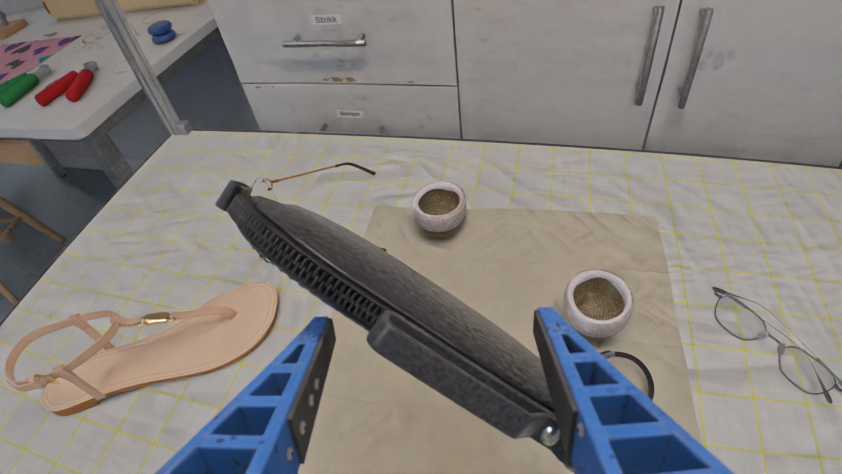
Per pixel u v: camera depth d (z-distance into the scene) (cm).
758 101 68.4
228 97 153.3
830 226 44.5
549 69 74.5
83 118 75.5
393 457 34.6
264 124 99.9
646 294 41.9
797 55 61.5
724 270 42.6
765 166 51.8
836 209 45.9
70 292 50.6
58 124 75.5
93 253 54.8
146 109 167.6
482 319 14.5
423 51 77.8
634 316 40.4
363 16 75.6
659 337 38.7
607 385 8.7
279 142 66.5
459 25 72.8
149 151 186.3
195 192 60.7
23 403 41.0
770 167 51.6
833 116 66.1
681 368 36.4
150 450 36.8
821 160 72.2
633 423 8.4
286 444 8.4
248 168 63.0
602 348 38.7
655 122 76.3
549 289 43.6
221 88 151.1
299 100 92.5
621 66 70.8
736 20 60.8
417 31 75.3
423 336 10.0
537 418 9.7
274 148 65.6
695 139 76.5
